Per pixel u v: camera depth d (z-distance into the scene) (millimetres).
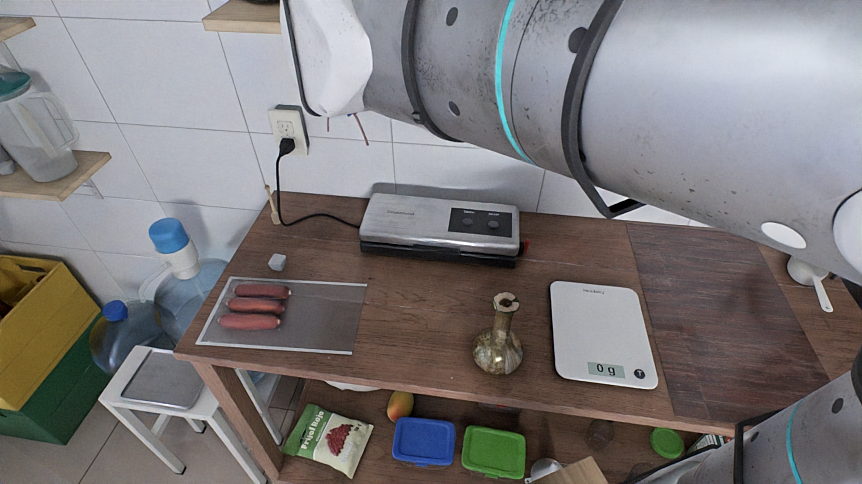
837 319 874
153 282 1600
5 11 975
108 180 1282
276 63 959
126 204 1340
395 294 939
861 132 95
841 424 203
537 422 1395
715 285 938
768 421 267
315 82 312
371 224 984
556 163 184
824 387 234
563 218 1100
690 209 145
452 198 1133
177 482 1523
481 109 197
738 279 948
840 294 917
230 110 1057
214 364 854
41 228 1486
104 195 1328
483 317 893
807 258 126
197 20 921
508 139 197
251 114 1056
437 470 1300
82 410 1674
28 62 1054
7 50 1034
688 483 347
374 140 1052
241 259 1021
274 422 1666
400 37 229
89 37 986
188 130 1117
